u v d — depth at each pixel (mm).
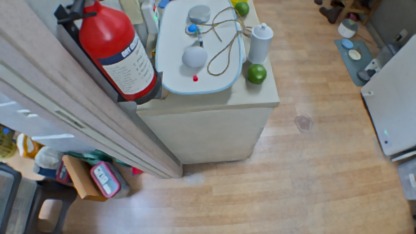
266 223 1159
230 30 640
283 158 1328
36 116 764
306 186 1242
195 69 599
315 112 1467
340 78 1599
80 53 349
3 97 603
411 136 1013
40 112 356
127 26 327
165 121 677
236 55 586
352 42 1787
